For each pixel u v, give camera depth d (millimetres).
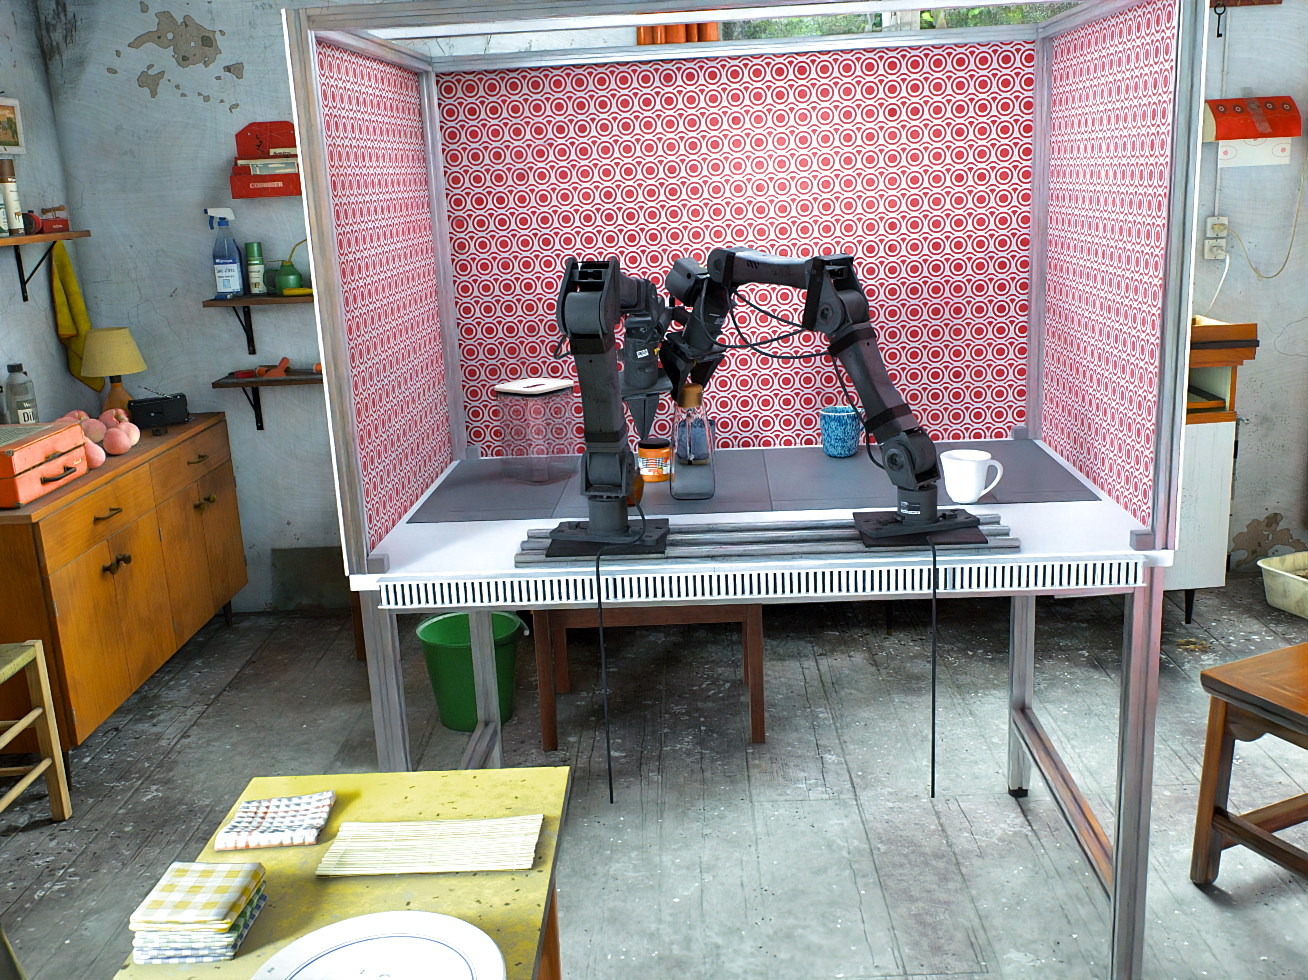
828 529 2111
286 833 1474
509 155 2661
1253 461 4240
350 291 2073
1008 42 2556
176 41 3975
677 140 2636
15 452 2968
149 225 4116
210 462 4038
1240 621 3915
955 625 4003
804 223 2665
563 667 3604
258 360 4220
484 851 1423
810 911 2510
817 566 1952
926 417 2755
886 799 2935
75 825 3001
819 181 2642
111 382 3986
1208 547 3763
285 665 3949
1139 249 2047
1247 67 3931
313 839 1470
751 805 2943
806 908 2521
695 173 2651
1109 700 3404
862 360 2020
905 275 2681
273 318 4184
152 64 3994
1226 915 2430
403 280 2421
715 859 2718
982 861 2657
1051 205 2578
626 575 1957
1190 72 1769
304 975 1180
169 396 3959
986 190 2630
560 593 1974
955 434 2761
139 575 3486
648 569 1979
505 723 3447
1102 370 2270
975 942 2384
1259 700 2302
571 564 2002
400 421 2363
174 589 3716
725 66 2594
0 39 3726
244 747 3379
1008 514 2172
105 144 4057
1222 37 3910
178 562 3753
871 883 2595
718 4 1772
